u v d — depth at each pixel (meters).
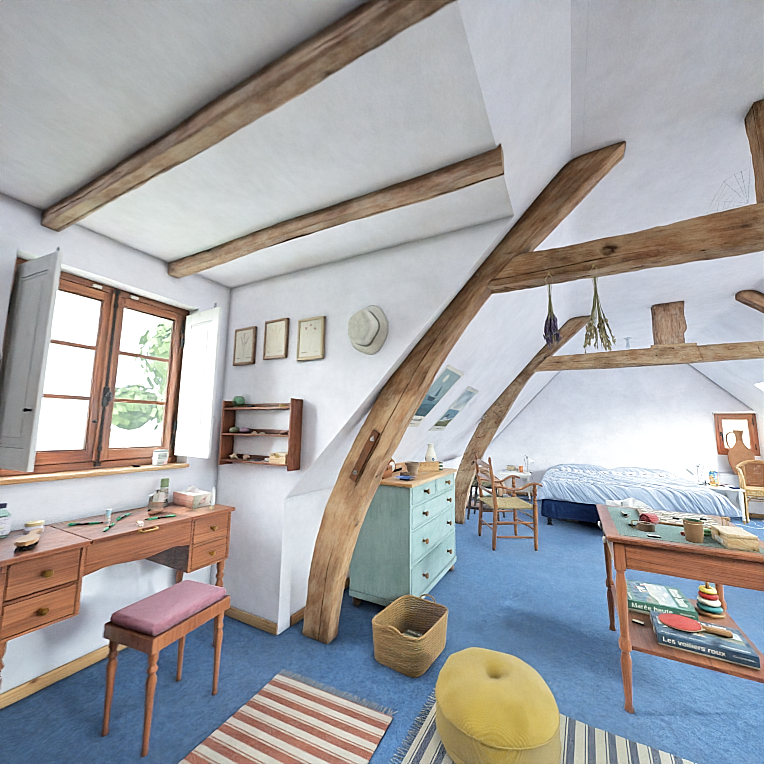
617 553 1.594
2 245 1.561
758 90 1.305
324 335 2.131
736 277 2.887
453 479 3.086
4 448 1.482
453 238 1.810
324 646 1.941
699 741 1.378
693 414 5.440
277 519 2.145
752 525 4.583
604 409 6.002
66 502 1.716
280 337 2.289
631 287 3.119
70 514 1.728
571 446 6.171
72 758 1.273
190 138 1.157
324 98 1.091
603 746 1.343
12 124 1.202
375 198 1.508
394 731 1.405
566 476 5.068
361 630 2.098
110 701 1.386
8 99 1.109
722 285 3.049
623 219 2.115
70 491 1.732
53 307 1.478
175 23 0.892
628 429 5.809
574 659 1.860
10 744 1.325
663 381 5.664
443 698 1.320
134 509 1.950
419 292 1.866
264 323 2.404
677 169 1.705
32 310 1.533
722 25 1.098
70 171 1.423
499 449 6.736
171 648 1.905
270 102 1.024
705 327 4.254
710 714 1.511
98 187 1.442
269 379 2.318
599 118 1.432
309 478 2.181
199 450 2.122
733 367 4.546
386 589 2.264
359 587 2.357
